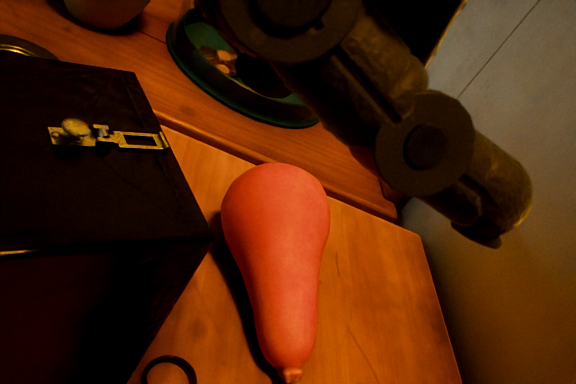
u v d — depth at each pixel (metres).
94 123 0.172
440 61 0.552
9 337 0.150
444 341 0.358
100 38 0.457
